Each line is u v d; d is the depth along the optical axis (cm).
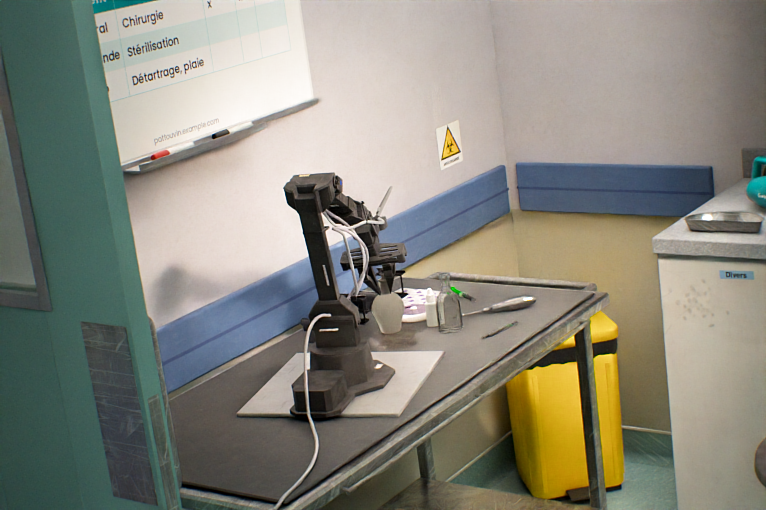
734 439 351.3
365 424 281.6
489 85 425.2
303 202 286.4
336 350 298.4
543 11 413.7
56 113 215.2
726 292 341.3
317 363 298.3
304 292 354.8
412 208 392.6
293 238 353.9
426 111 398.7
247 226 339.6
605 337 405.3
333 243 367.2
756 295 337.1
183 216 321.7
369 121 377.2
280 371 314.8
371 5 375.3
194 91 320.7
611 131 412.3
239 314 335.5
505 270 438.1
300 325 357.8
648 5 394.8
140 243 311.1
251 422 290.2
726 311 342.7
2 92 220.4
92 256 219.8
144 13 307.0
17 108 220.0
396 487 395.9
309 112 356.5
